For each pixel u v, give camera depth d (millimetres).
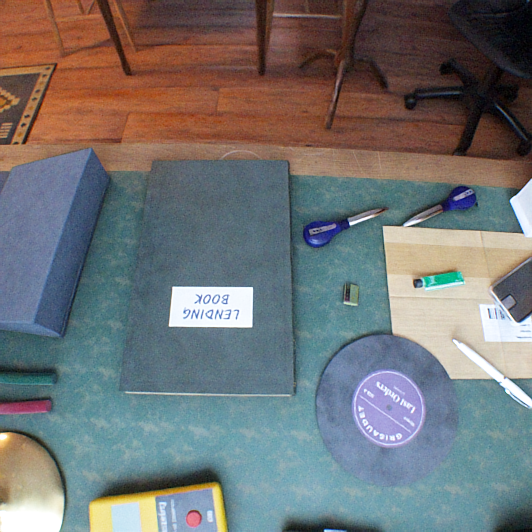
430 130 1563
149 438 414
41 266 423
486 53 1139
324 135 1547
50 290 422
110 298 480
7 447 393
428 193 542
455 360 442
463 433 412
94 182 505
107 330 464
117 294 483
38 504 369
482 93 1444
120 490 392
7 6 2005
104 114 1608
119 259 502
